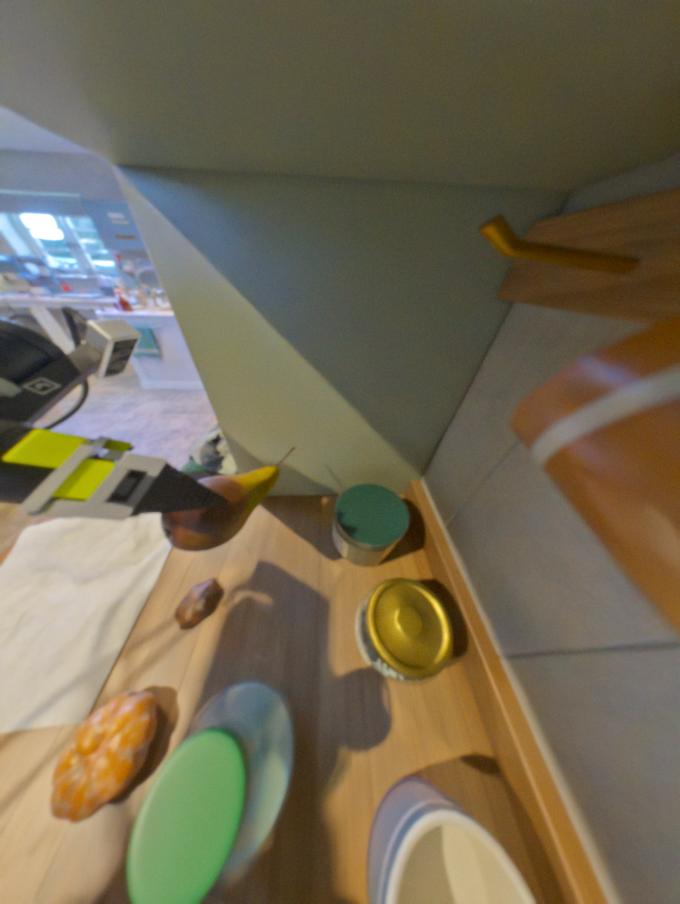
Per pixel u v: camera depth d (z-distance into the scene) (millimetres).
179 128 103
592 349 145
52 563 302
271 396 269
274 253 177
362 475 386
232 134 106
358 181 153
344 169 138
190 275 185
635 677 123
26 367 171
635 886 121
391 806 161
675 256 99
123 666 237
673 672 110
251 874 157
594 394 51
